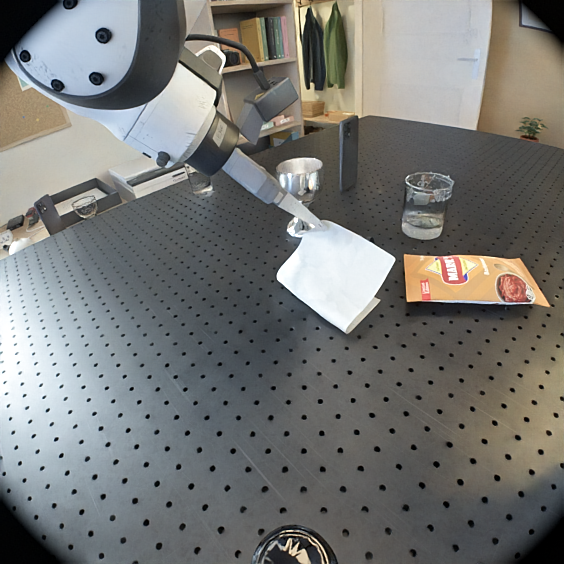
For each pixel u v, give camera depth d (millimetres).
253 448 306
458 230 578
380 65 2318
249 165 280
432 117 2258
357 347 391
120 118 238
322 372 368
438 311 424
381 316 433
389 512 249
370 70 2396
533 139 2009
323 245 445
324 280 433
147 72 142
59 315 497
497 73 2133
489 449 277
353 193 747
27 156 1217
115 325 465
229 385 366
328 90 3339
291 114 1850
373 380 353
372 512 250
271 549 143
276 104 294
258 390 357
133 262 601
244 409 340
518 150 912
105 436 325
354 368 368
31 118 1156
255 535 245
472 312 416
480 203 654
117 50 125
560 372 327
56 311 506
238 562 229
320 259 446
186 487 280
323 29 2984
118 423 337
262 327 434
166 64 145
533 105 2063
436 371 352
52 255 665
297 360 385
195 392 363
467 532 226
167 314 474
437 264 437
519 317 399
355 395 341
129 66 134
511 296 384
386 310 436
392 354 378
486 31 1704
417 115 2331
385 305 444
